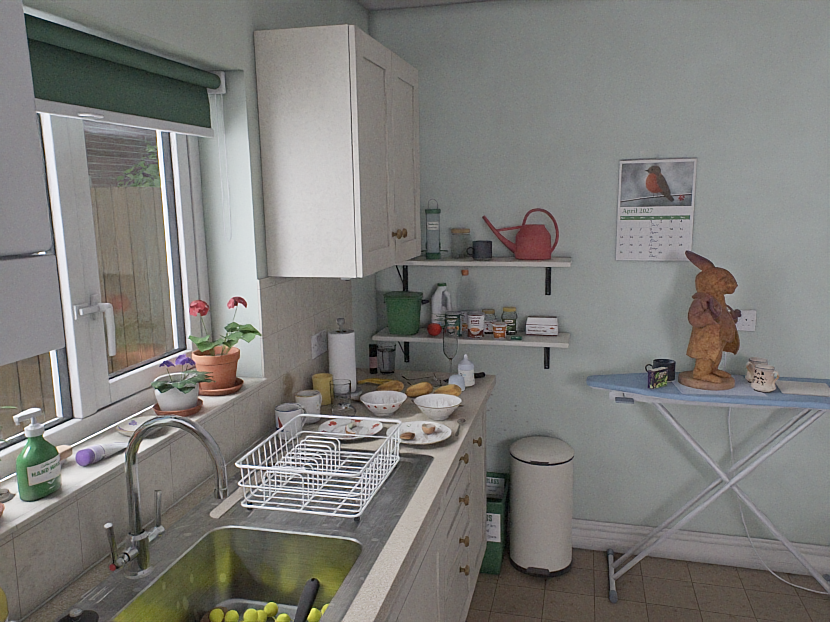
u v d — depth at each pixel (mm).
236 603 1555
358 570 1360
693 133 2807
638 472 3096
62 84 1430
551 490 2901
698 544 3070
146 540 1360
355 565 1378
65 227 1529
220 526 1551
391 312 3064
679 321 2943
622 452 3098
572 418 3126
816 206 2748
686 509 2877
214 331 2129
